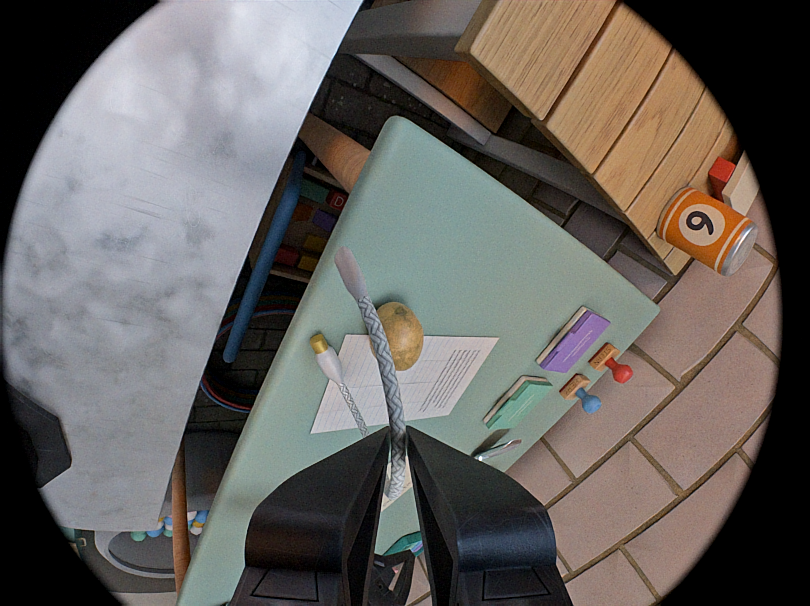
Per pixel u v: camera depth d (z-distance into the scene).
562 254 0.317
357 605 0.081
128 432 0.361
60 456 0.328
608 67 0.232
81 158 0.200
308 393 0.293
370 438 0.118
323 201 0.825
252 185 0.263
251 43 0.204
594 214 0.657
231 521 0.380
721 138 0.346
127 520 0.460
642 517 0.497
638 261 0.581
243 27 0.196
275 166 0.262
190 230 0.264
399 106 0.853
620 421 0.559
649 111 0.275
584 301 0.390
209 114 0.221
